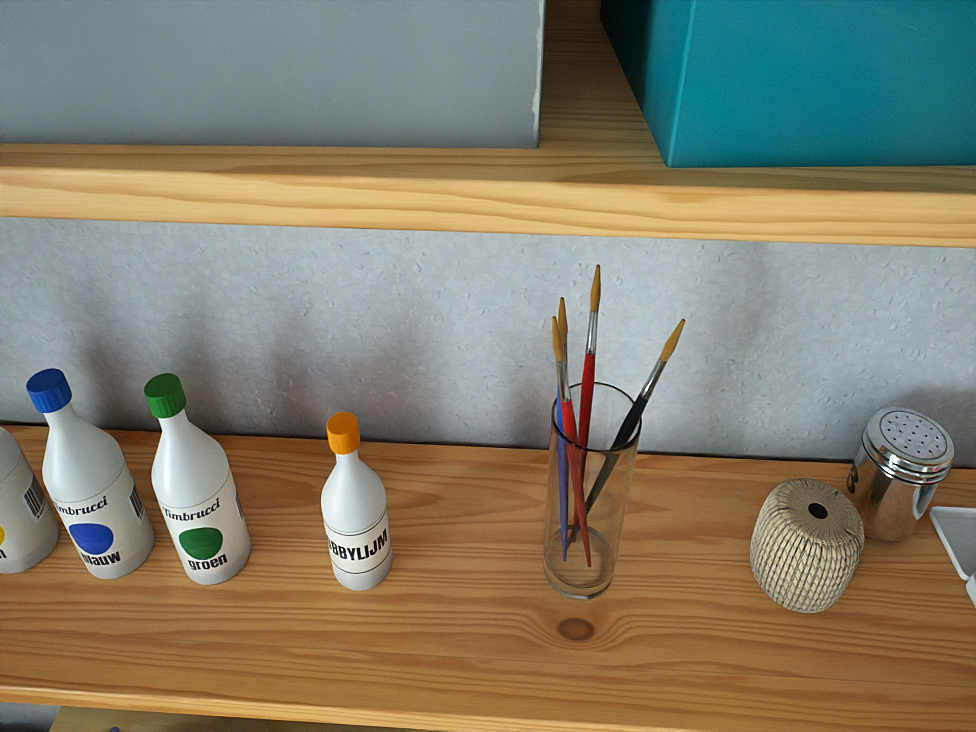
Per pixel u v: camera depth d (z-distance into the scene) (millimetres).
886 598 555
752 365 608
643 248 551
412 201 270
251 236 565
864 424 638
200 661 518
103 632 534
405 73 269
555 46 377
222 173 269
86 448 509
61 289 606
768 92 256
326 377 644
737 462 659
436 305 592
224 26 261
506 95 273
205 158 278
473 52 264
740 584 565
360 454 666
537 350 613
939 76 254
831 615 545
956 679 508
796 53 249
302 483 641
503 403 649
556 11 424
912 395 616
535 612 547
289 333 618
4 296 614
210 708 502
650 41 296
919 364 598
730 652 523
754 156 270
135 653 522
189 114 280
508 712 491
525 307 588
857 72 253
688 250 549
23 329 633
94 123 283
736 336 592
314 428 681
